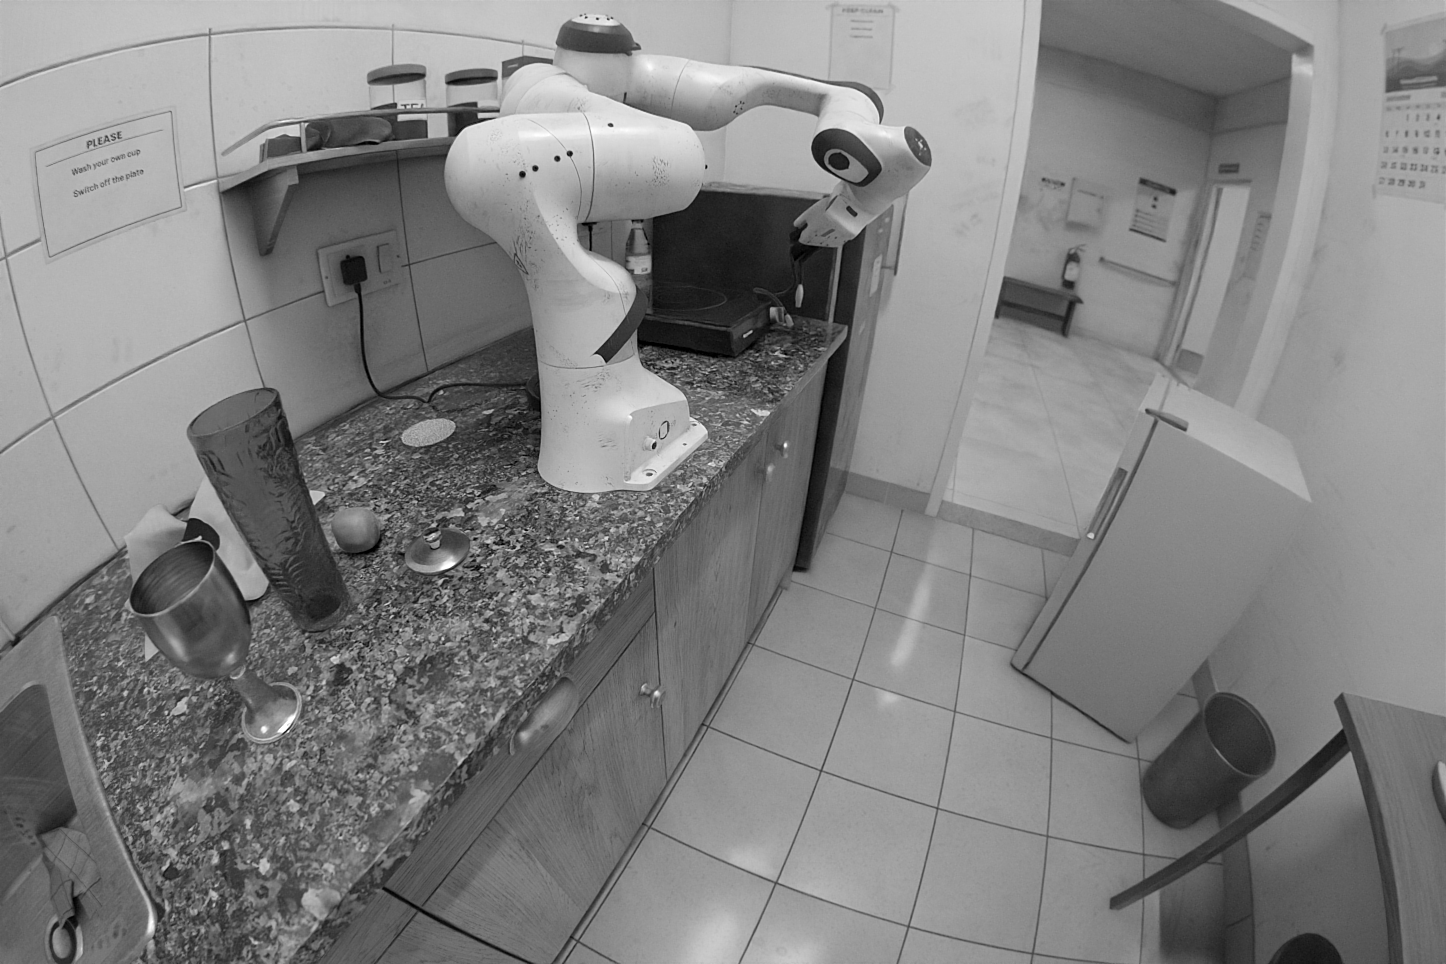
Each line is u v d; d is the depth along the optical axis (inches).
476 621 16.01
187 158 14.14
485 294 36.62
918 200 57.90
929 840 37.96
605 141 15.78
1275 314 41.42
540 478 23.25
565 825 22.25
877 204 29.47
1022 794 40.76
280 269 21.46
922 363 68.38
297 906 7.43
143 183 12.53
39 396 10.49
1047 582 66.43
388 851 9.47
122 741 8.90
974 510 80.87
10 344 8.46
